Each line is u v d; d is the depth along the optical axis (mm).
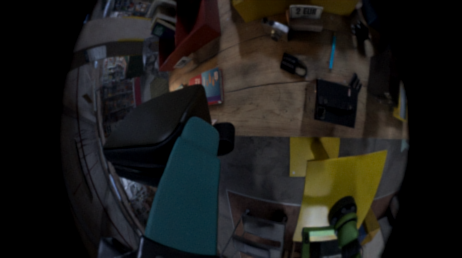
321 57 210
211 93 421
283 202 1233
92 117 1511
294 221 1205
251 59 332
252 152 1290
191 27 400
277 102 330
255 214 1551
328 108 164
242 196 1580
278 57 285
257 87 351
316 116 185
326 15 140
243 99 389
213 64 412
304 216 381
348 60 151
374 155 139
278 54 282
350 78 165
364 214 162
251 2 193
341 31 129
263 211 1448
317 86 167
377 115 108
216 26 319
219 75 391
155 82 2234
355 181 213
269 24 217
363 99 147
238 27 313
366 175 172
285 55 262
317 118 184
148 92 2696
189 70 476
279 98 323
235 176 1539
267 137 1145
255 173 1346
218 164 58
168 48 498
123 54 748
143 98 3181
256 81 346
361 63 116
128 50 768
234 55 357
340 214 234
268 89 334
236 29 320
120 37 482
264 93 344
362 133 171
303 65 251
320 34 183
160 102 97
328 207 304
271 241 1557
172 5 312
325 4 107
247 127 411
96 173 1486
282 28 205
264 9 218
